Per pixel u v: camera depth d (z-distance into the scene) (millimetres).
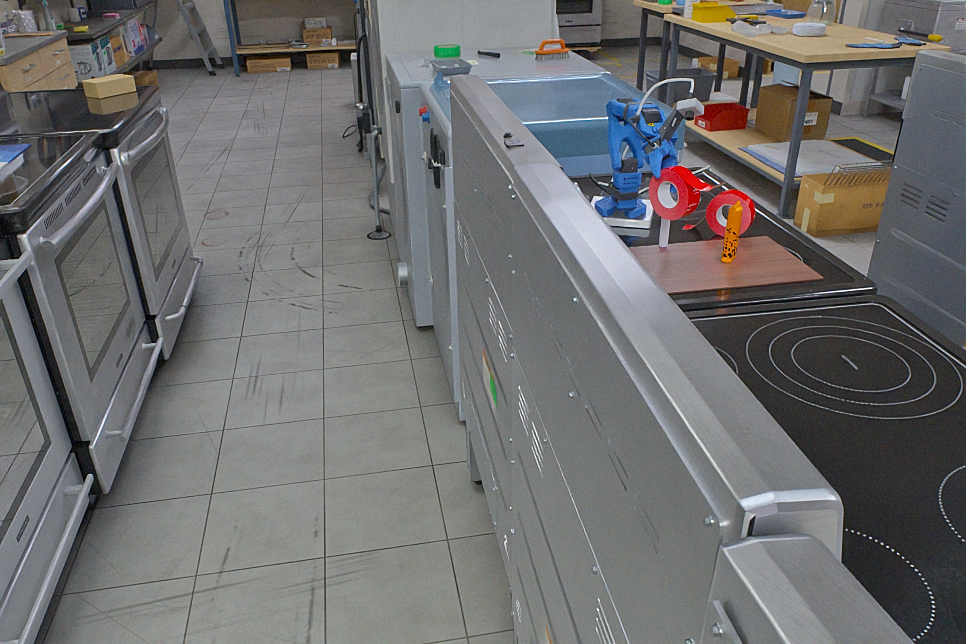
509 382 1383
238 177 5104
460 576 2009
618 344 705
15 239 1858
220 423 2634
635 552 704
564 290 878
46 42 4502
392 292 3517
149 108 2959
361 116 5361
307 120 6479
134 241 2674
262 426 2614
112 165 2467
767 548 458
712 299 1336
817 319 1269
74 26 6004
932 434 989
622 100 1564
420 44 3340
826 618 401
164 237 3116
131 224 2646
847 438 985
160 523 2205
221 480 2368
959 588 767
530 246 1045
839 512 495
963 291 1920
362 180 4998
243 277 3693
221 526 2190
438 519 2199
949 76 1897
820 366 1140
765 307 1306
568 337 879
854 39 4211
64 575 2037
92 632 1873
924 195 2019
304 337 3158
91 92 2933
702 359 638
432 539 2129
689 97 1366
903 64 3982
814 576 435
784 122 4811
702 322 1267
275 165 5333
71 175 2179
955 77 1878
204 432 2590
